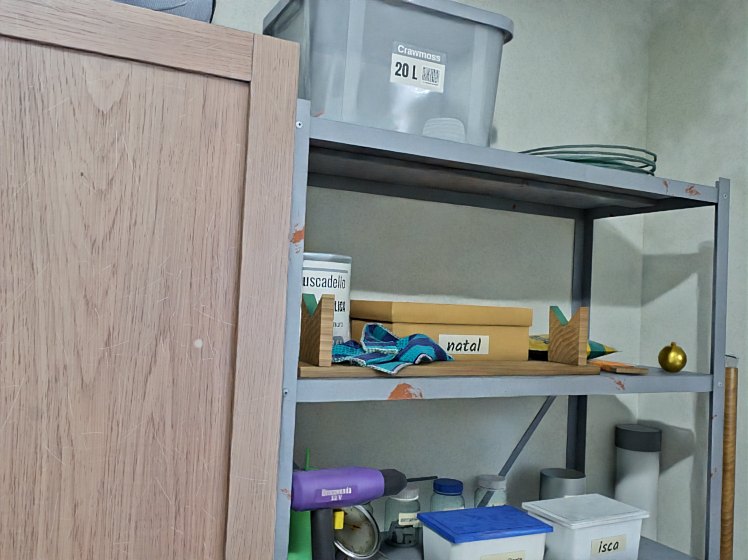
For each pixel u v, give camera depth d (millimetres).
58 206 674
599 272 1723
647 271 1774
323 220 1385
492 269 1574
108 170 695
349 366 1004
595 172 1191
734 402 1508
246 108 761
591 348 1473
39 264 665
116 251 697
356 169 1319
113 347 695
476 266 1553
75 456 678
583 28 1708
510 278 1597
